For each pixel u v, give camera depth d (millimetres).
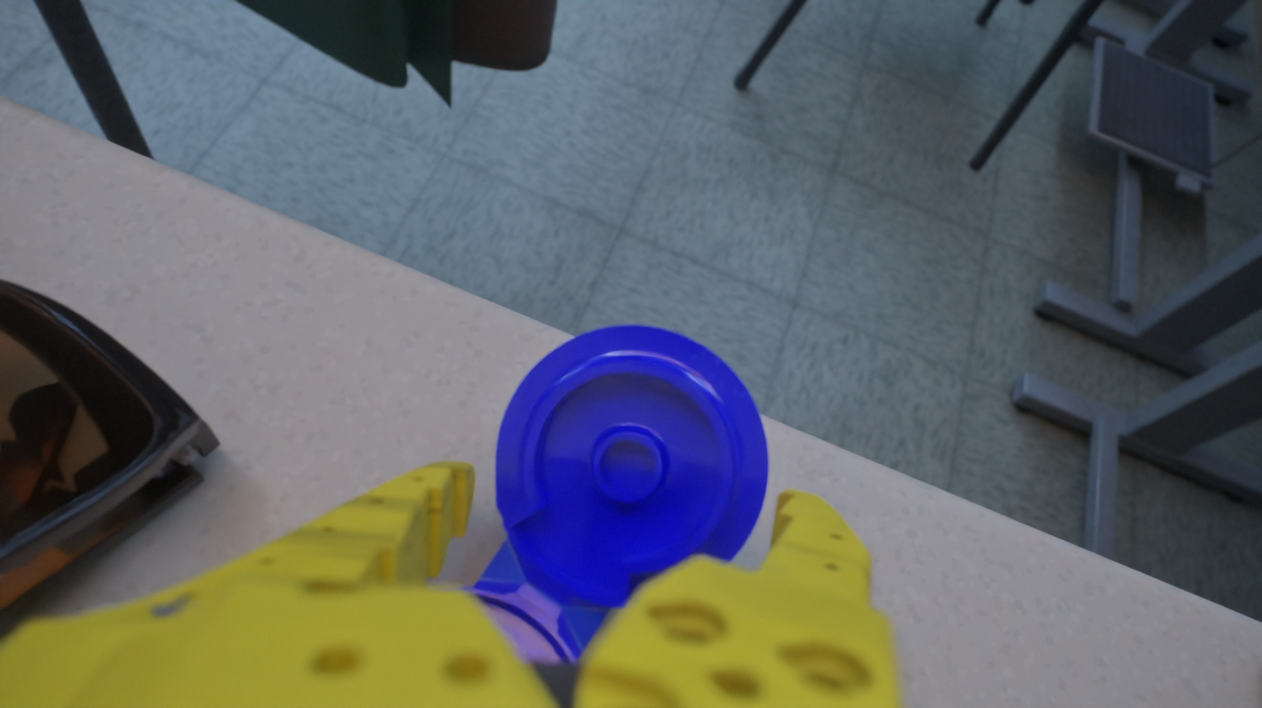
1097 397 1355
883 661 55
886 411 1258
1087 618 160
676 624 60
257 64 1297
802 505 119
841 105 1533
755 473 121
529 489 119
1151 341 1363
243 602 55
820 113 1512
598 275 1257
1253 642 165
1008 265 1443
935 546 160
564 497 124
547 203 1296
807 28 1608
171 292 150
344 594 59
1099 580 164
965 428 1274
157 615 72
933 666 149
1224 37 1847
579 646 120
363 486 142
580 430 123
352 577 86
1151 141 1481
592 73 1438
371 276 160
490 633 54
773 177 1419
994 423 1289
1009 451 1272
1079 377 1366
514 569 121
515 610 122
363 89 1319
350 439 145
